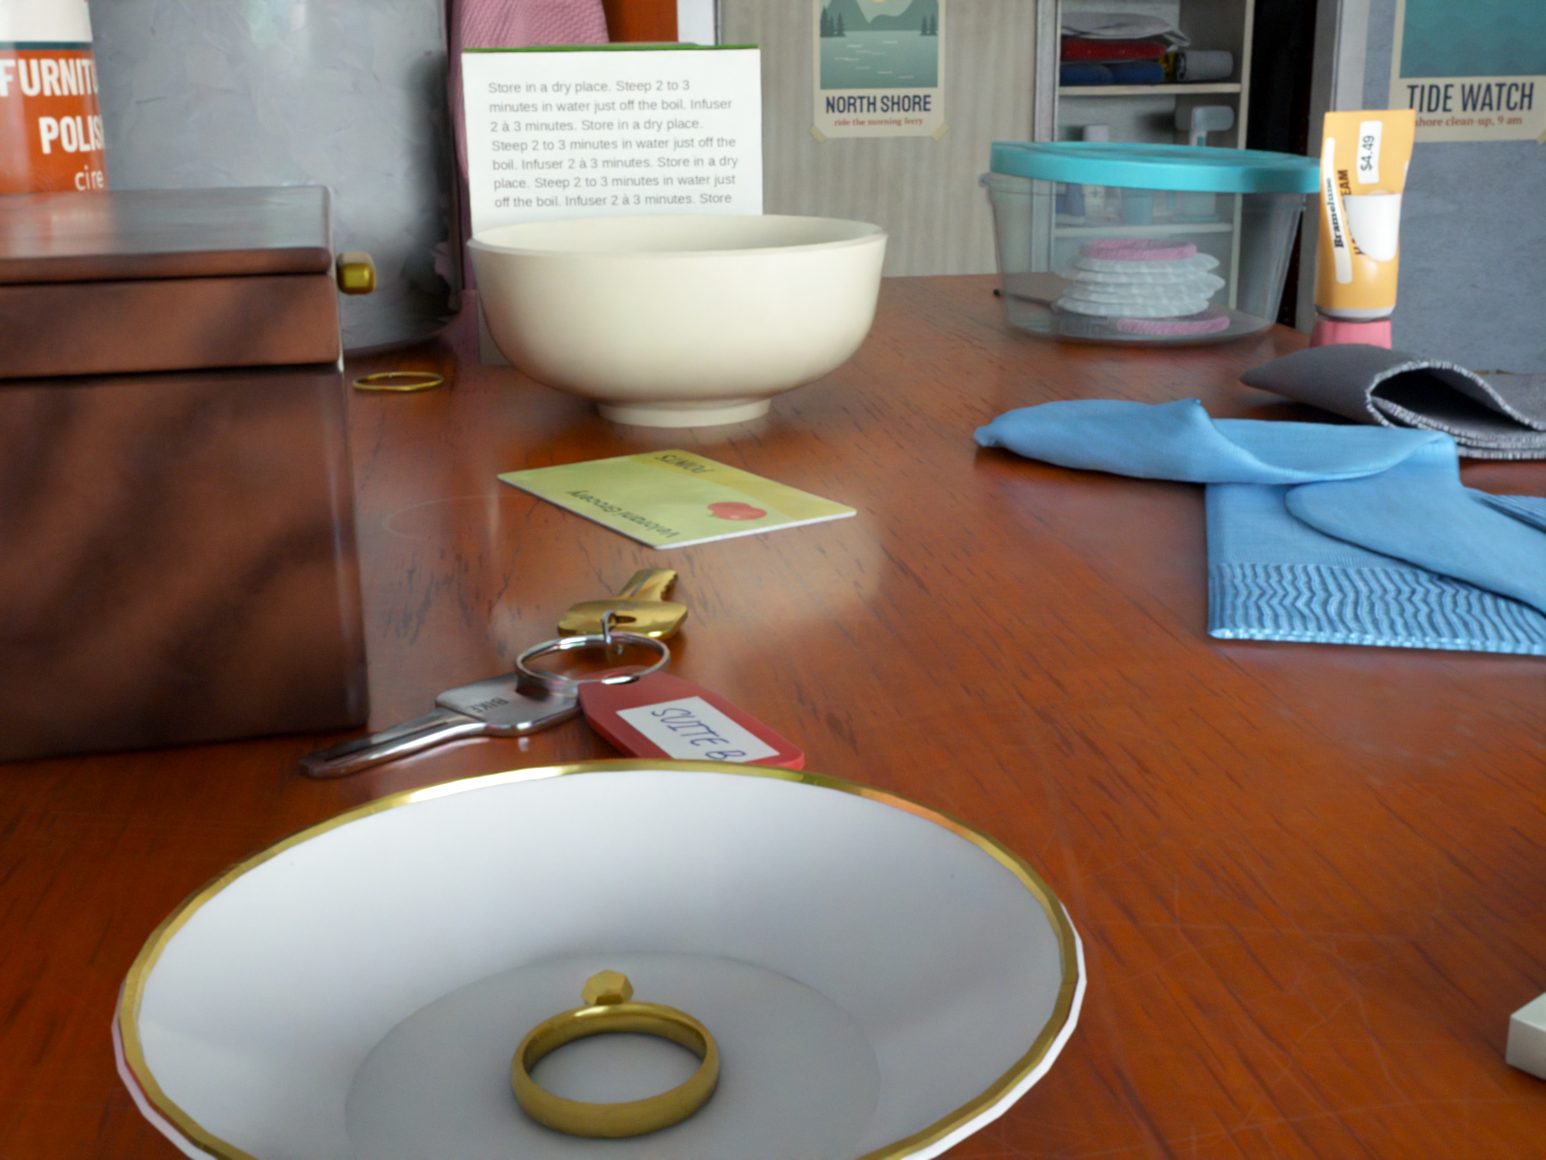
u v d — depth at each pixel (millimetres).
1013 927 177
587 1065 177
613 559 377
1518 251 4001
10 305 252
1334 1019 193
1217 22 4255
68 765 269
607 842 206
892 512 413
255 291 259
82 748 271
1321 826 242
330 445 268
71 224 302
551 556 380
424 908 196
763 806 207
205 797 257
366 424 523
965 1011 172
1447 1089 180
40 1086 184
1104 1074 184
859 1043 180
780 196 3753
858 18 3678
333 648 276
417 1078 176
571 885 203
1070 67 4132
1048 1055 149
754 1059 178
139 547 265
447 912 197
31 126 424
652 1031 182
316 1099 168
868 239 499
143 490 263
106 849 240
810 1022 185
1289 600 332
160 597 267
